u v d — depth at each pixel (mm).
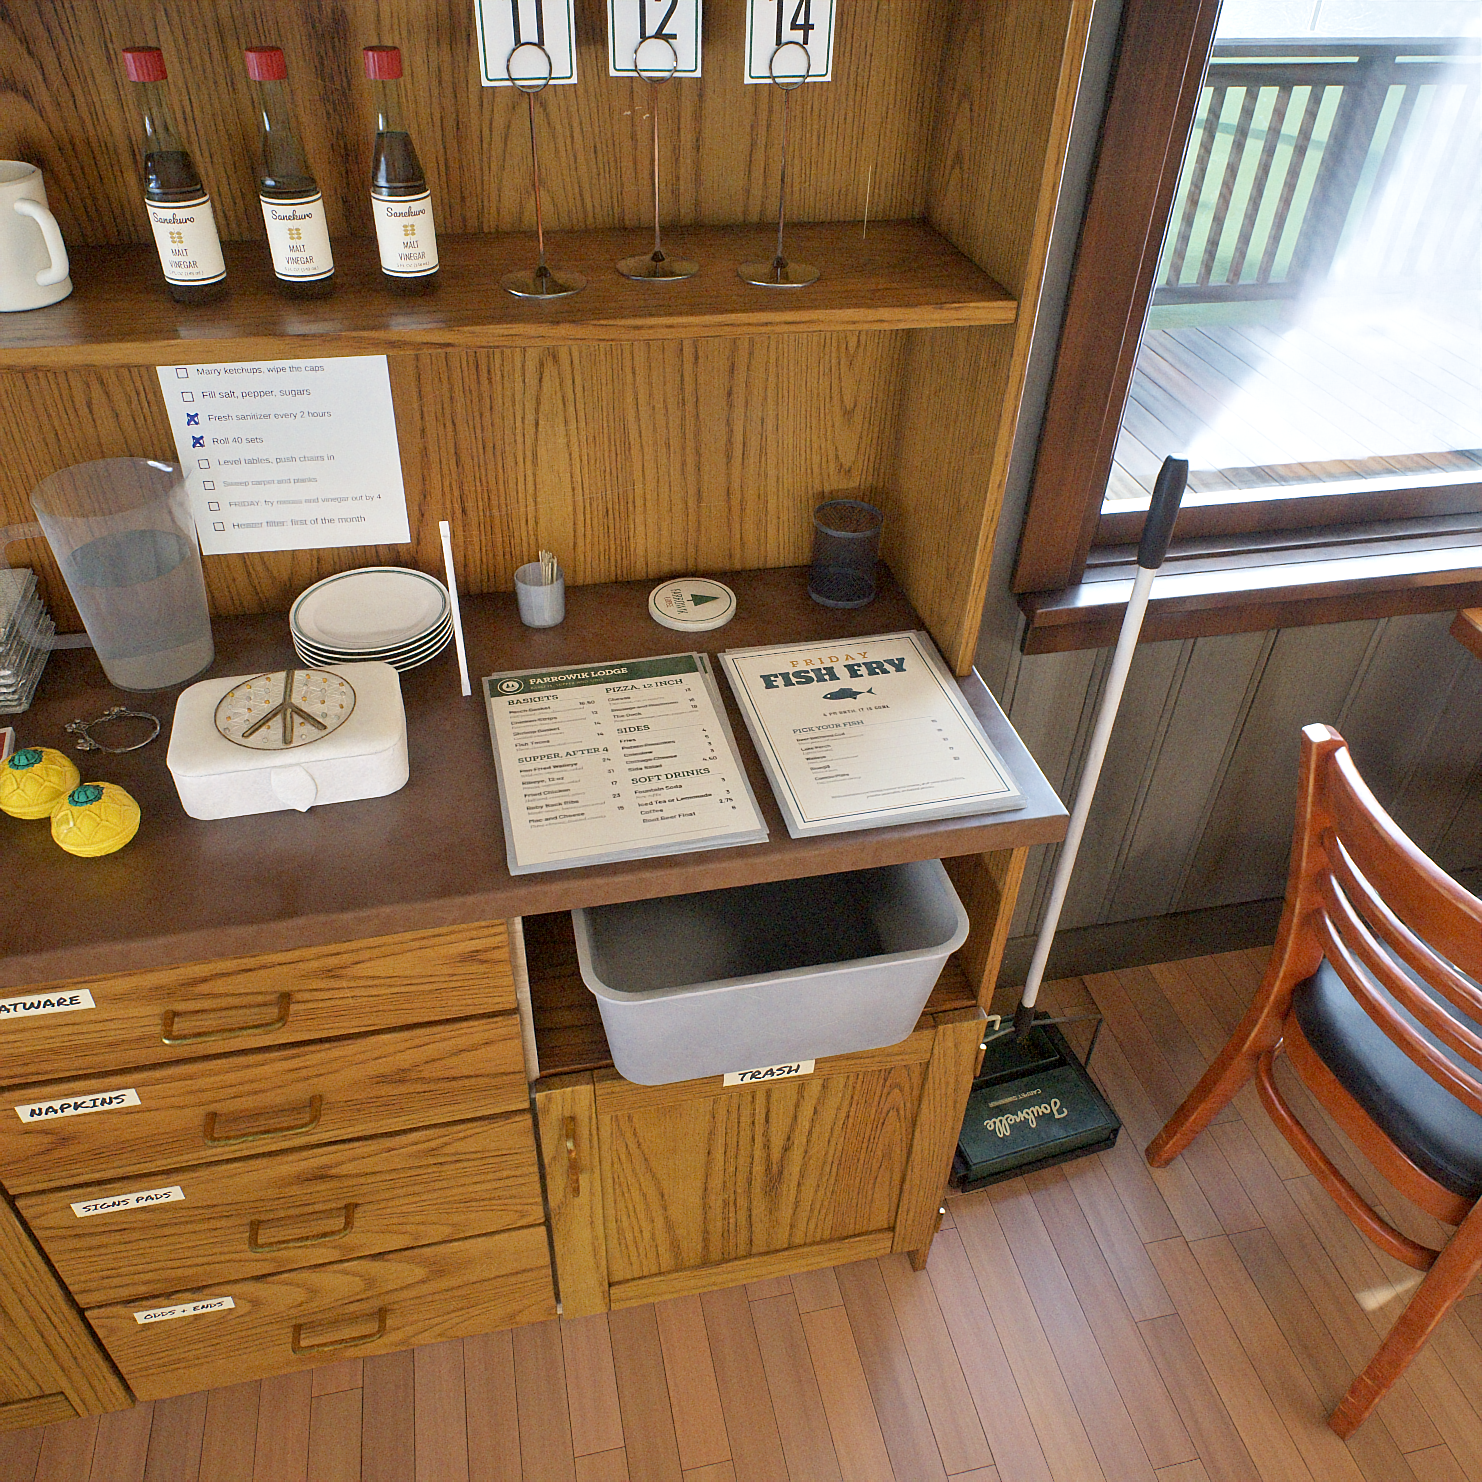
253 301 990
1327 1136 1898
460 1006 1125
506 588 1401
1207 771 1890
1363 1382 1501
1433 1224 1785
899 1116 1419
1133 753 1828
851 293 1050
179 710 1111
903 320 1036
